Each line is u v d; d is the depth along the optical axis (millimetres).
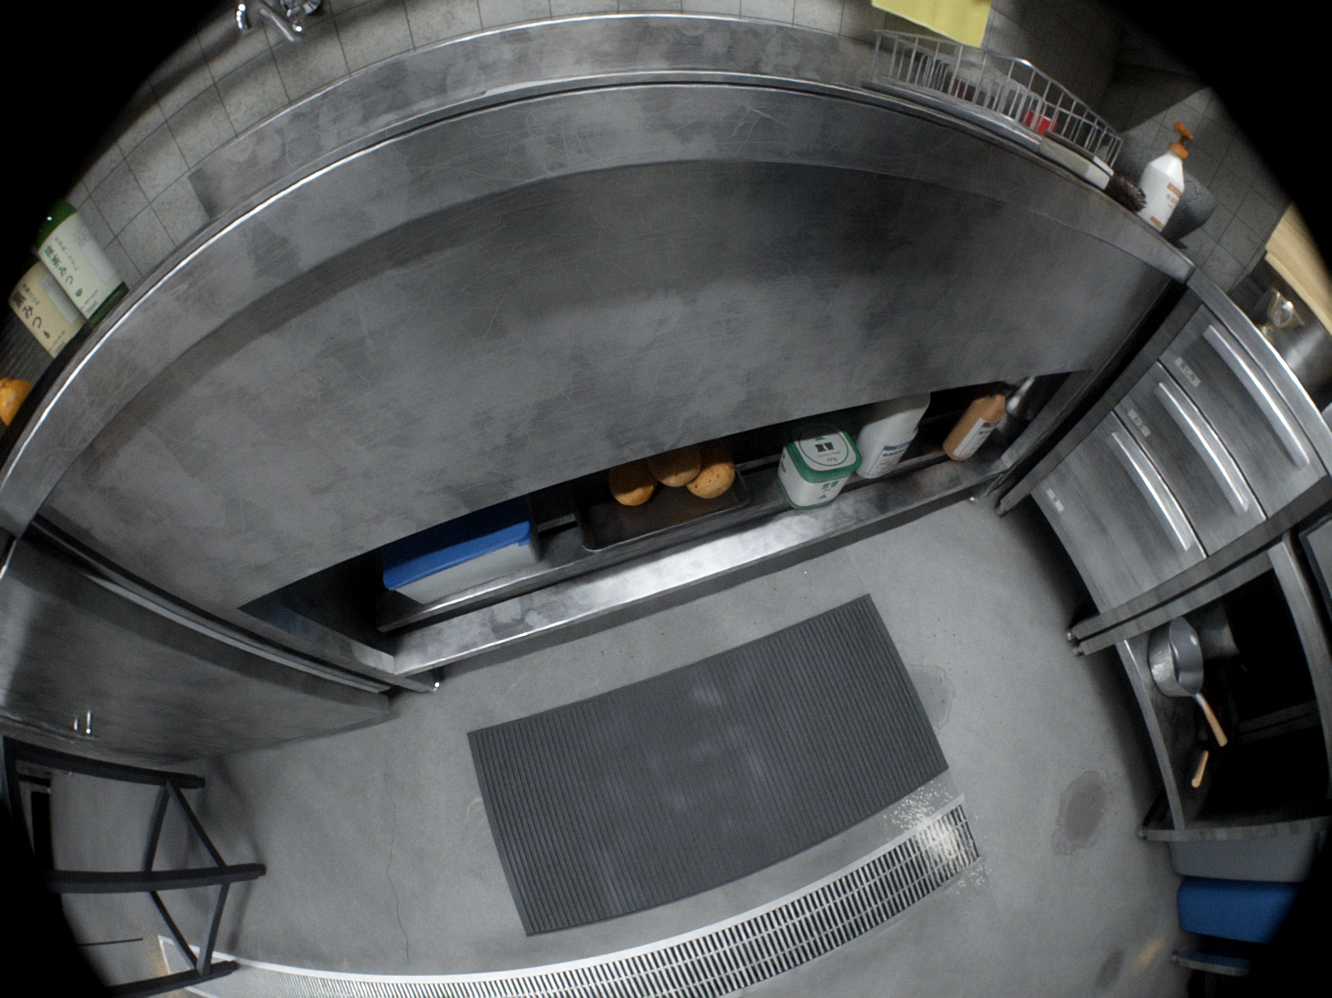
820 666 781
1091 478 618
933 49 339
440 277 164
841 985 493
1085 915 461
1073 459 651
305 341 153
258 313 125
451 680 768
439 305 177
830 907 583
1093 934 429
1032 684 739
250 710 413
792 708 744
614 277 202
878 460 713
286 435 190
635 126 121
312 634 424
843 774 686
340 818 618
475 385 231
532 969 517
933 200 191
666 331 248
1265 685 386
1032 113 348
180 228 239
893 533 916
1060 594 836
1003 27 247
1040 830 587
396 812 639
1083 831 564
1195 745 462
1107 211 175
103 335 63
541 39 282
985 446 1055
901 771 681
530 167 124
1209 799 427
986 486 883
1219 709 477
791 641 805
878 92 339
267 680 370
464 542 590
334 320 153
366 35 186
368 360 183
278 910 485
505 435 277
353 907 530
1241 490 285
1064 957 422
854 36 338
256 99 171
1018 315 317
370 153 90
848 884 603
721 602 846
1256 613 435
